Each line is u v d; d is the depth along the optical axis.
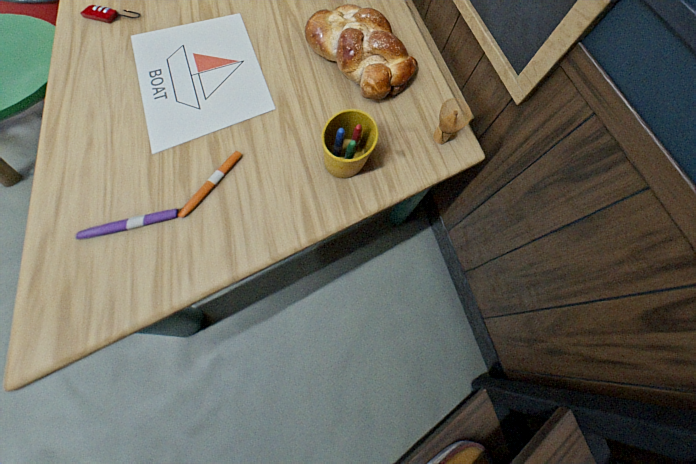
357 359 0.759
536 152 0.544
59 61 0.499
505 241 0.663
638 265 0.419
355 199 0.506
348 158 0.493
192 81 0.538
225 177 0.473
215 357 0.698
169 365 0.673
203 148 0.487
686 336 0.381
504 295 0.699
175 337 0.698
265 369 0.708
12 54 0.671
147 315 0.372
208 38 0.590
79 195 0.416
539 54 0.476
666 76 0.357
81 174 0.428
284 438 0.660
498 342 0.753
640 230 0.409
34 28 0.713
